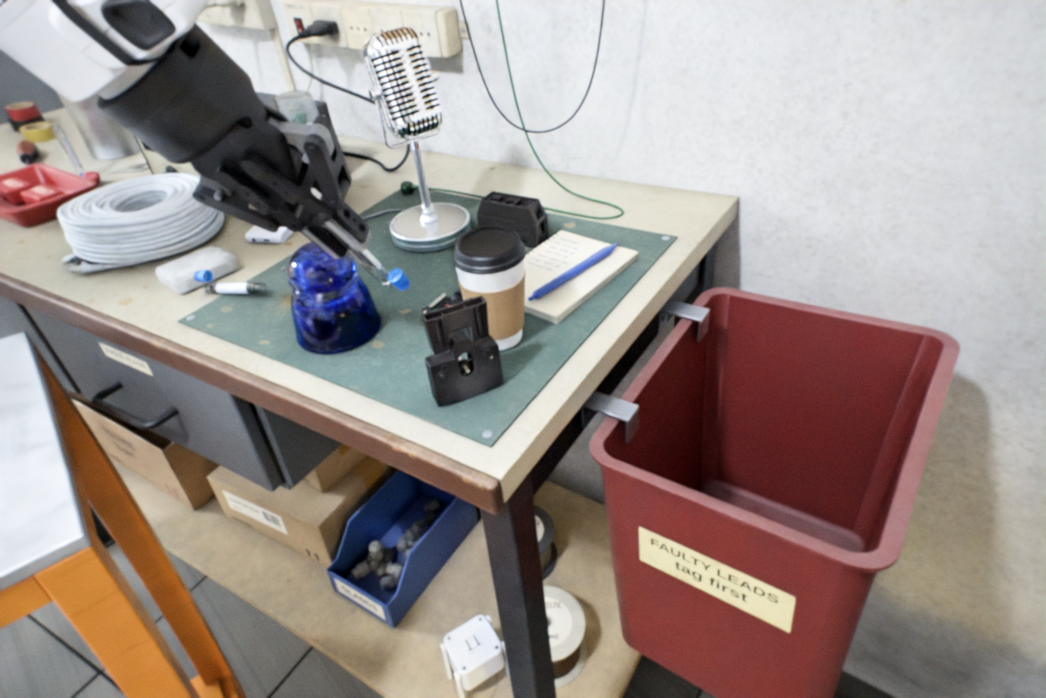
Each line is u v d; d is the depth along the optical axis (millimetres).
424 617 1168
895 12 694
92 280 855
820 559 538
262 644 1452
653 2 802
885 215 789
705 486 954
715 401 887
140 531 1034
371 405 613
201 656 1206
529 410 585
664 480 587
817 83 756
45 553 593
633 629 760
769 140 810
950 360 675
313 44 1132
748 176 845
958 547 975
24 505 638
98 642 659
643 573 686
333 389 638
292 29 1093
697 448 902
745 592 611
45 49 378
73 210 883
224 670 1250
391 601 1128
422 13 941
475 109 1016
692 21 790
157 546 1061
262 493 1268
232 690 1239
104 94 414
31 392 771
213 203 510
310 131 445
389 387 627
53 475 664
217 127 426
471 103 1015
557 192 931
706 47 795
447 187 984
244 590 1254
